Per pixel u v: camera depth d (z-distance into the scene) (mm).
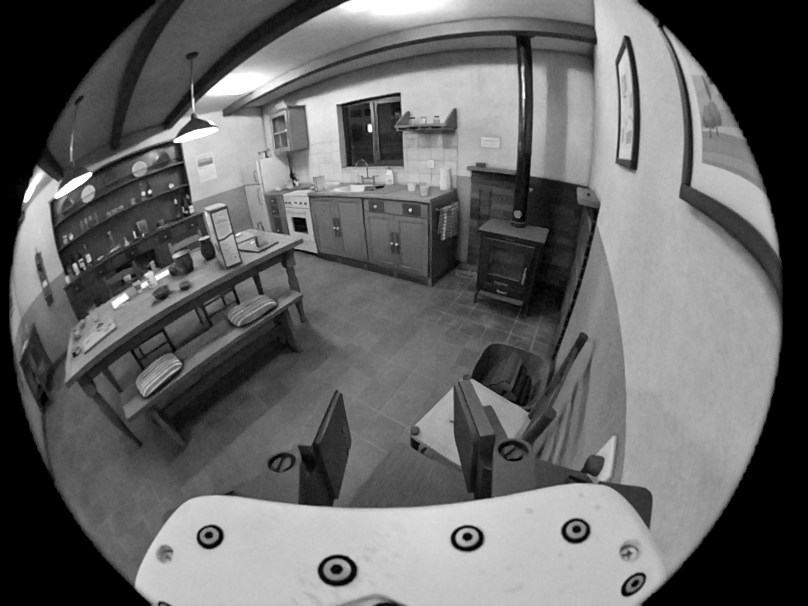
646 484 179
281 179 3866
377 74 2465
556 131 1896
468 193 2699
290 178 3998
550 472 64
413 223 2555
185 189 3112
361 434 1456
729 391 97
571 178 2037
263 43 1143
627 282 533
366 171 3242
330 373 1868
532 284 2097
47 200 1074
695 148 167
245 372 1875
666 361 252
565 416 794
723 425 89
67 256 1716
